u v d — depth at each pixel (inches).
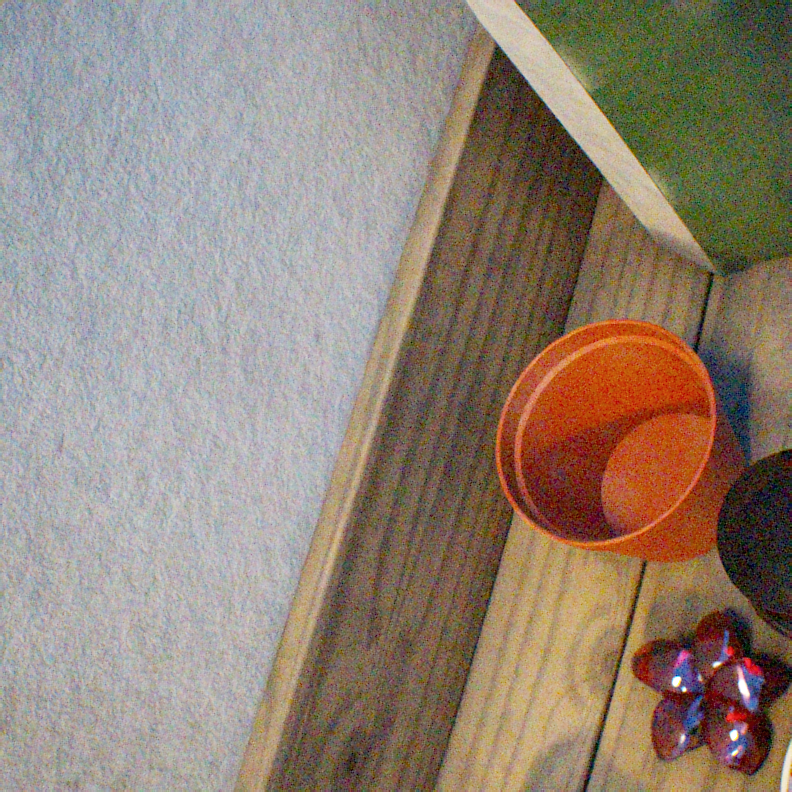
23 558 13.71
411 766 19.88
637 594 19.79
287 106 16.90
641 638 19.19
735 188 18.02
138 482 15.21
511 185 20.77
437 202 19.11
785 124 17.07
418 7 19.37
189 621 16.24
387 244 19.31
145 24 14.44
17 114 12.98
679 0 13.88
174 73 14.97
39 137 13.29
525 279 21.50
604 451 20.72
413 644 19.54
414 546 19.26
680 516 16.16
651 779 18.00
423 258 18.80
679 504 15.82
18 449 13.52
